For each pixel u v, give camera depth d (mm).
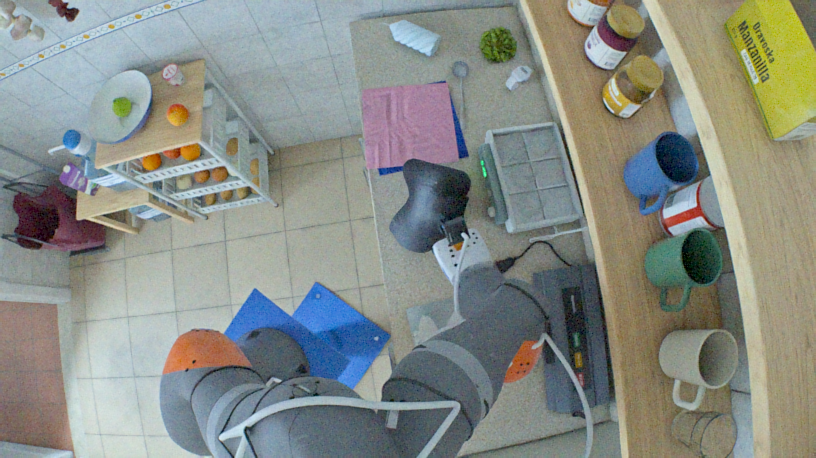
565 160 993
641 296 540
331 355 1021
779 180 281
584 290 930
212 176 1590
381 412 473
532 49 1112
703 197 458
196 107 1140
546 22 624
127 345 1837
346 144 2024
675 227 526
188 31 1042
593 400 881
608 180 572
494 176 994
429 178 885
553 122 1012
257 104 1562
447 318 988
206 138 1396
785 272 266
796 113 251
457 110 1087
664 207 547
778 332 257
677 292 541
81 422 1751
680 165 516
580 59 611
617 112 575
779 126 273
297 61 1334
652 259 523
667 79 585
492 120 1082
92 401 1776
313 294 1879
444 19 1145
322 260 1920
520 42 1131
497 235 1025
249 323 1035
